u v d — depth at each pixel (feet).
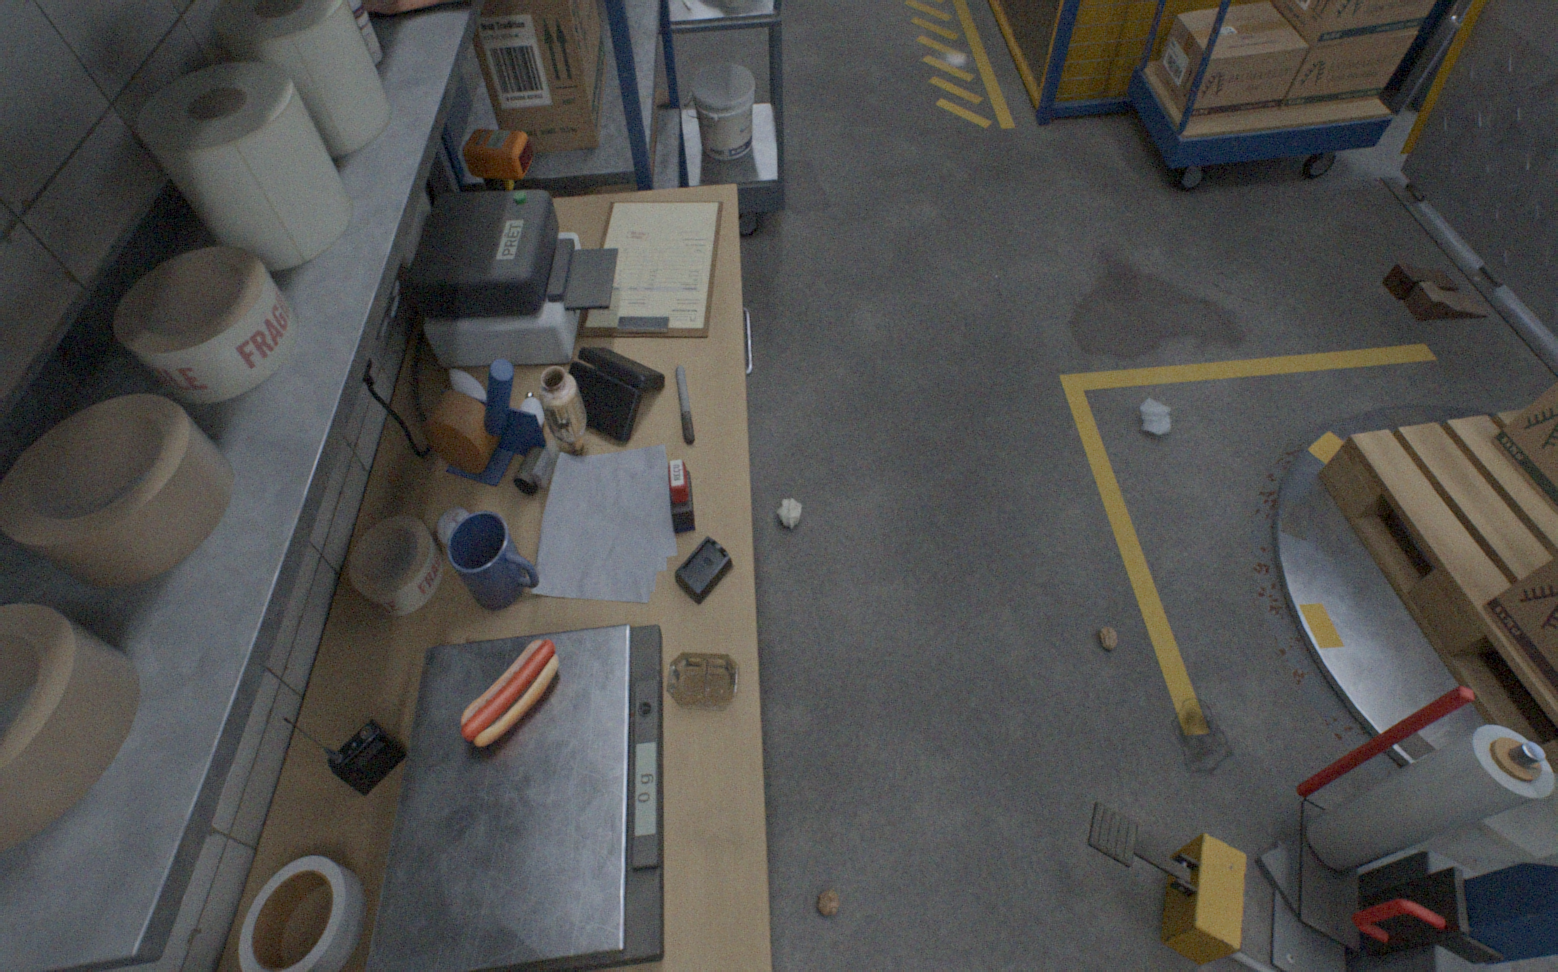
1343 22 8.005
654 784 2.671
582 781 2.673
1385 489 6.003
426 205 4.541
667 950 2.526
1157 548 6.589
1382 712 5.520
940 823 5.445
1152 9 9.482
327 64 2.381
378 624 3.222
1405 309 8.009
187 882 1.394
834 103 10.592
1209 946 4.648
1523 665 5.198
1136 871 5.231
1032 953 4.991
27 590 1.676
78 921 1.321
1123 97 10.029
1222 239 8.733
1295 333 7.893
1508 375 7.475
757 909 2.582
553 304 3.849
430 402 3.899
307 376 1.996
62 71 2.236
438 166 4.459
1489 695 5.500
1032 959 4.973
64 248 2.189
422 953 2.406
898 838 5.402
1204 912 4.594
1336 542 6.274
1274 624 6.136
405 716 2.999
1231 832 5.347
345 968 2.541
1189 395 7.503
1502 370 7.511
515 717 2.730
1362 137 8.665
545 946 2.401
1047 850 5.321
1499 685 5.537
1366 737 5.562
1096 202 9.191
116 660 1.515
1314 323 7.959
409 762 2.733
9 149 2.071
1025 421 7.406
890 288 8.504
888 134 10.131
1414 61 9.873
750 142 8.637
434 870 2.535
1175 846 5.308
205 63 2.780
